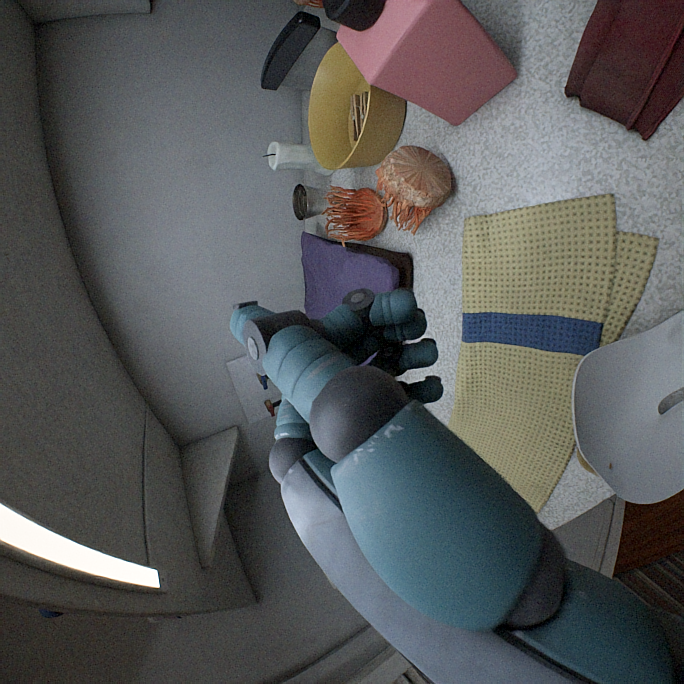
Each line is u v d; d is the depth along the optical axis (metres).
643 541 0.339
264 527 0.663
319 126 0.267
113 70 0.167
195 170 0.333
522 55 0.087
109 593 0.108
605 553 0.310
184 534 0.339
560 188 0.118
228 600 0.319
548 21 0.057
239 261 0.465
